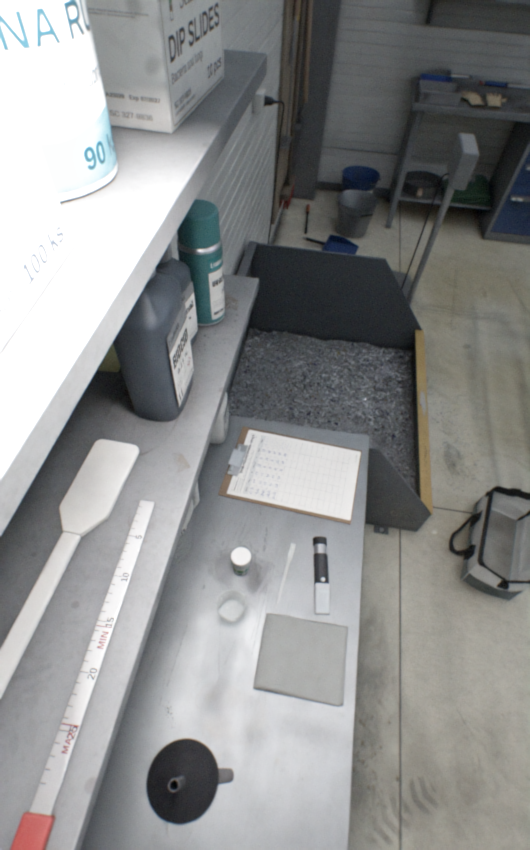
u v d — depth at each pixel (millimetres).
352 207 3495
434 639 1732
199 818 759
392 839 1376
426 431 2107
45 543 539
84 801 398
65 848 379
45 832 376
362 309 2492
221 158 1568
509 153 3280
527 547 1859
